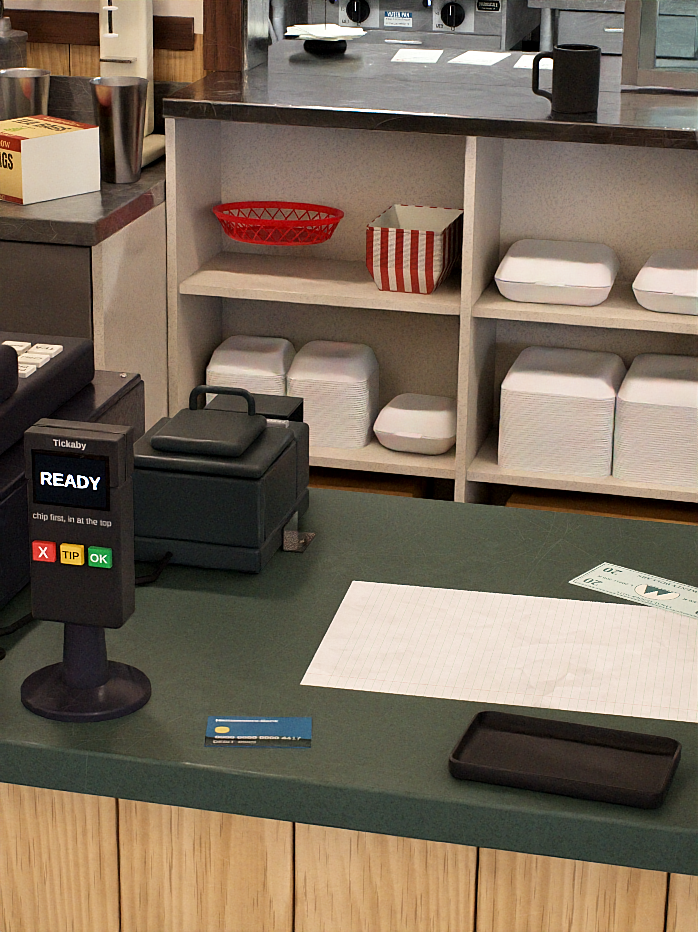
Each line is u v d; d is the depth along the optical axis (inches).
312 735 69.63
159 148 154.85
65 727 69.92
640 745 68.71
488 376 156.98
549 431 150.59
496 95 149.84
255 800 67.41
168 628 77.48
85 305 140.33
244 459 81.38
